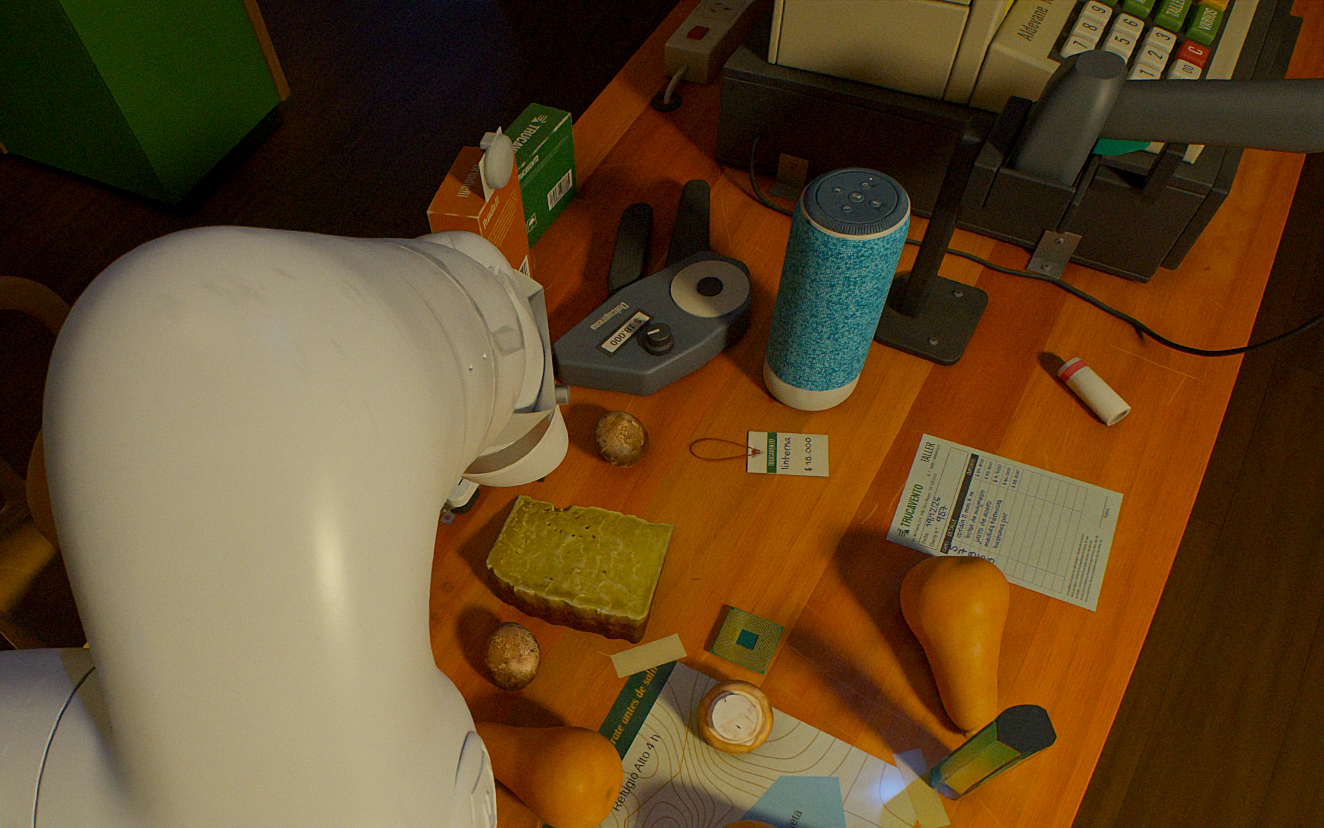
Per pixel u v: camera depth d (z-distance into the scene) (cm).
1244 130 42.0
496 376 23.1
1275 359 150.8
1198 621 134.1
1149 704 130.5
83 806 16.1
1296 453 142.1
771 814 53.7
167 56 207.2
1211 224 65.5
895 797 52.4
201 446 12.6
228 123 232.6
